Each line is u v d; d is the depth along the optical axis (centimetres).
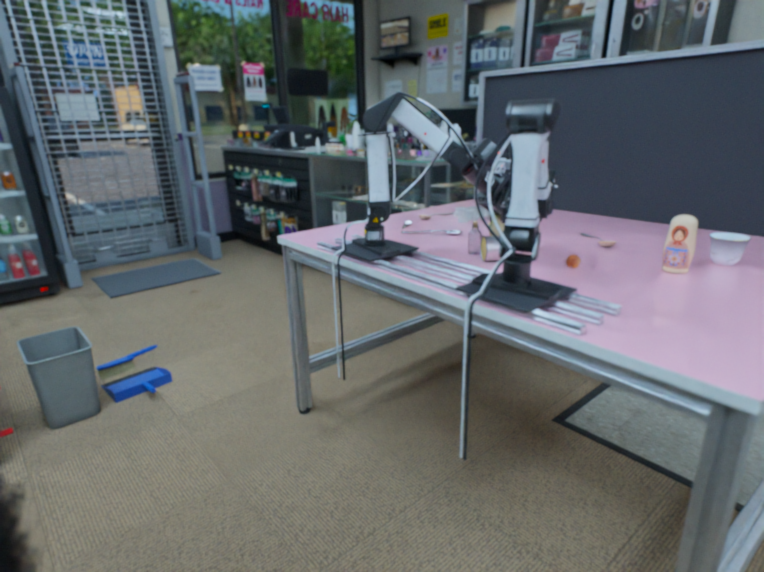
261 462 175.3
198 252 446.3
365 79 553.0
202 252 438.5
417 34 507.6
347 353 210.9
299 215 383.6
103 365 235.1
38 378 188.3
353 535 144.3
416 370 235.0
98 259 408.2
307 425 195.3
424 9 493.8
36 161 354.0
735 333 95.2
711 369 82.4
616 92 186.6
